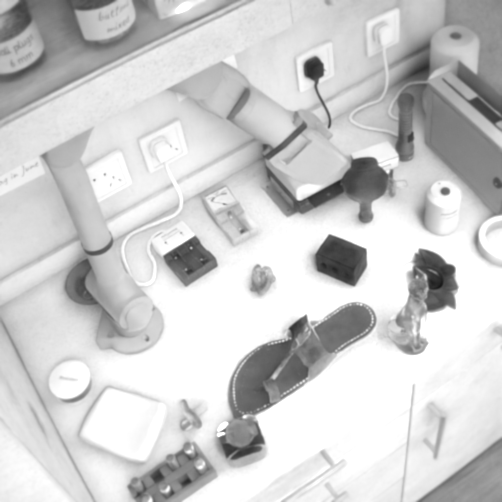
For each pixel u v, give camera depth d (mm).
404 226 1368
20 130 745
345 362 1212
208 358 1252
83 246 1116
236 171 1509
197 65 819
